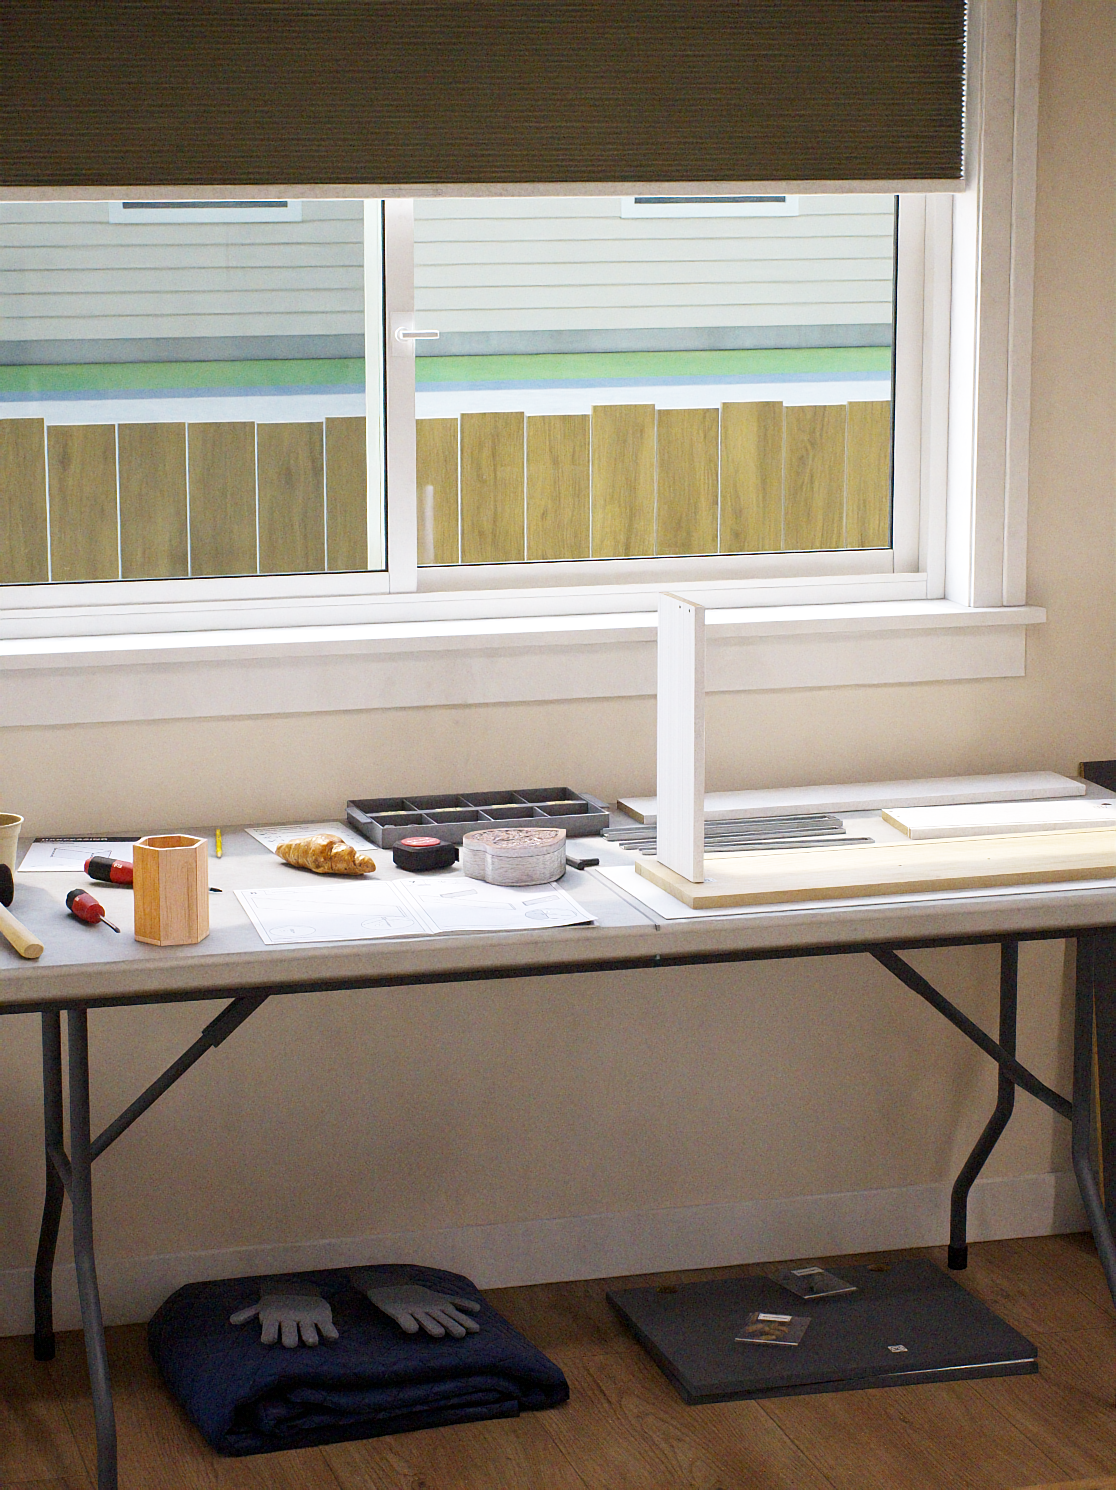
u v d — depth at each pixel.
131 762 4.927
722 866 4.589
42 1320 4.910
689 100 5.013
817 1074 5.307
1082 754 5.333
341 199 4.890
